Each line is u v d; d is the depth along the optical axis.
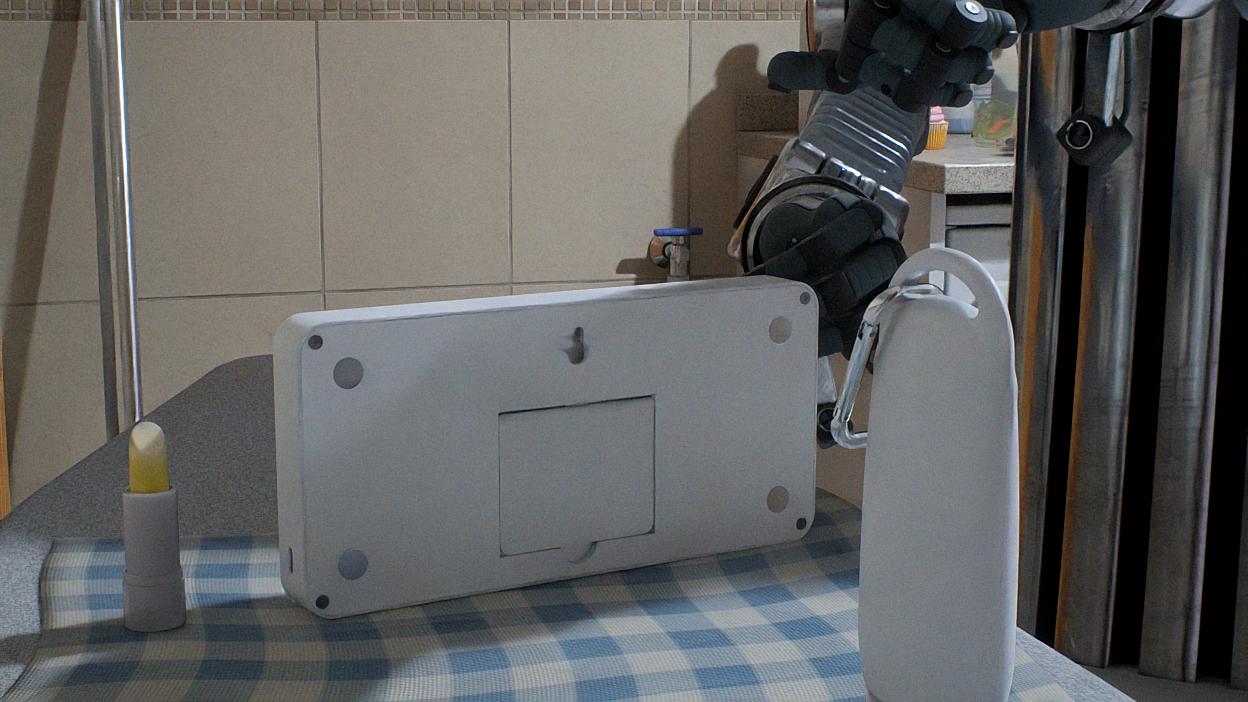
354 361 0.597
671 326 0.655
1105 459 0.992
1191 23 0.950
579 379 0.640
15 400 2.368
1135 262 0.977
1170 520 0.976
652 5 2.523
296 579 0.604
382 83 2.436
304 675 0.555
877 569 0.467
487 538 0.630
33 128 2.321
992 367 0.440
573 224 2.540
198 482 0.789
